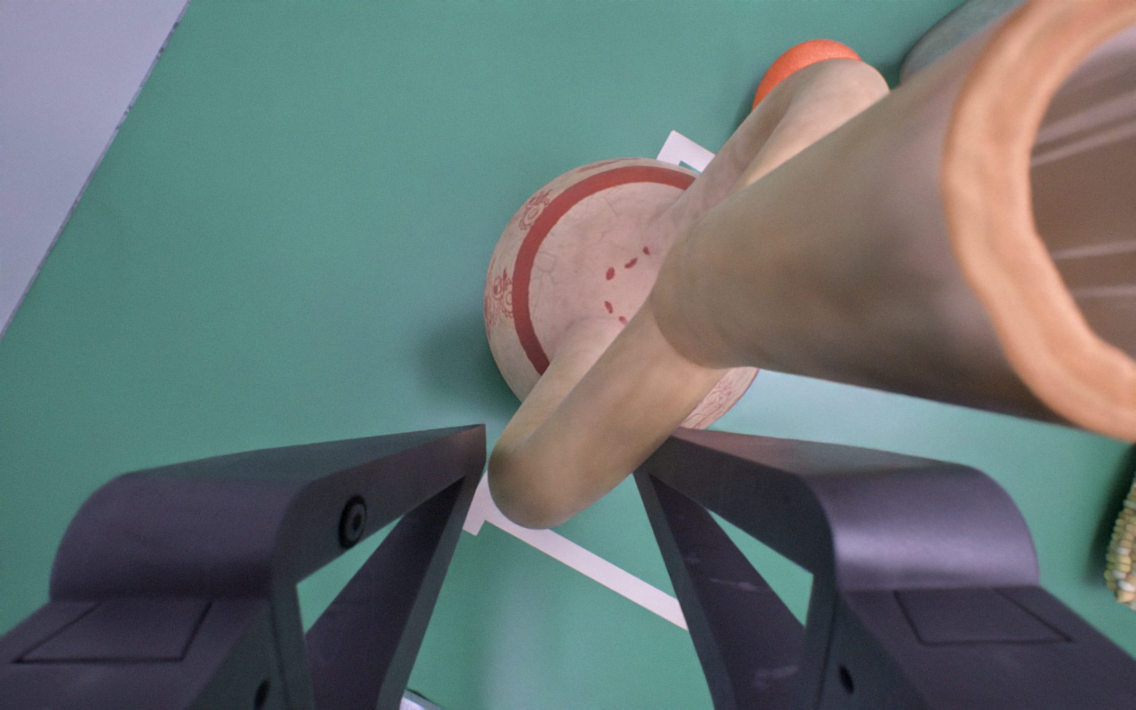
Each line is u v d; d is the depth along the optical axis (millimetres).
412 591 79
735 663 69
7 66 229
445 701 302
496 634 303
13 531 290
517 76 299
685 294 66
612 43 301
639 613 307
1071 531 318
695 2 303
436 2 296
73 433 291
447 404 300
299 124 294
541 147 300
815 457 60
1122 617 320
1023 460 316
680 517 94
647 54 302
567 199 186
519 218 201
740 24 304
